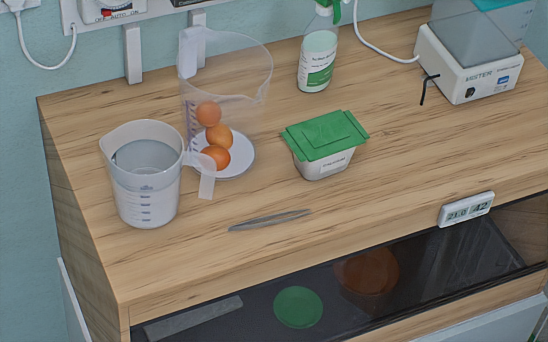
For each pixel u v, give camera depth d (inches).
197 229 57.04
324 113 64.76
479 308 75.50
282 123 63.76
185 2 60.23
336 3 60.54
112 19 58.98
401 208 59.57
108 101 63.73
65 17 59.25
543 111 66.75
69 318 80.25
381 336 71.41
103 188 58.58
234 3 65.00
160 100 64.23
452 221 61.83
